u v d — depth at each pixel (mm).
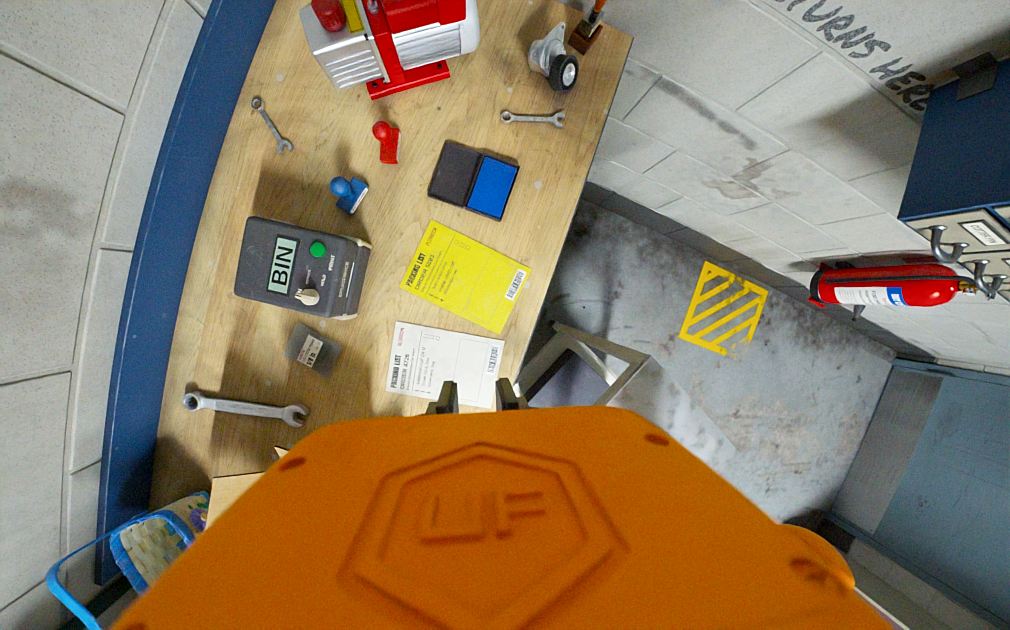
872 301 884
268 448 539
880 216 708
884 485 1560
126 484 468
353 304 489
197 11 362
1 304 268
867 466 1674
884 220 715
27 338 300
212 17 370
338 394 540
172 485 530
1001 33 286
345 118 487
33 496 338
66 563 399
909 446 1509
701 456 680
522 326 556
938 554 1246
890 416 1642
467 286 538
